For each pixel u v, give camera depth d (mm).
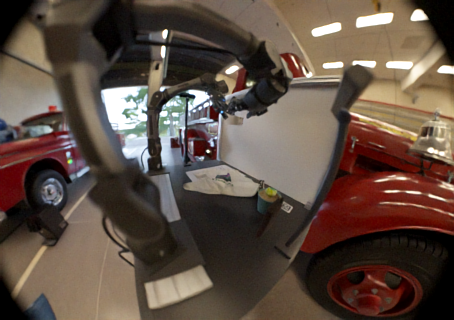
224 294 97
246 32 82
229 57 4190
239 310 65
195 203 370
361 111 2147
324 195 124
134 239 79
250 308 67
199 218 301
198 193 435
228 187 452
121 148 87
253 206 373
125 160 89
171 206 293
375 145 215
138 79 3833
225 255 187
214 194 439
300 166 377
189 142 2344
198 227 265
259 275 133
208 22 57
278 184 485
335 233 243
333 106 111
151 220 87
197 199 395
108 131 64
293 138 389
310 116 301
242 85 959
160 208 118
